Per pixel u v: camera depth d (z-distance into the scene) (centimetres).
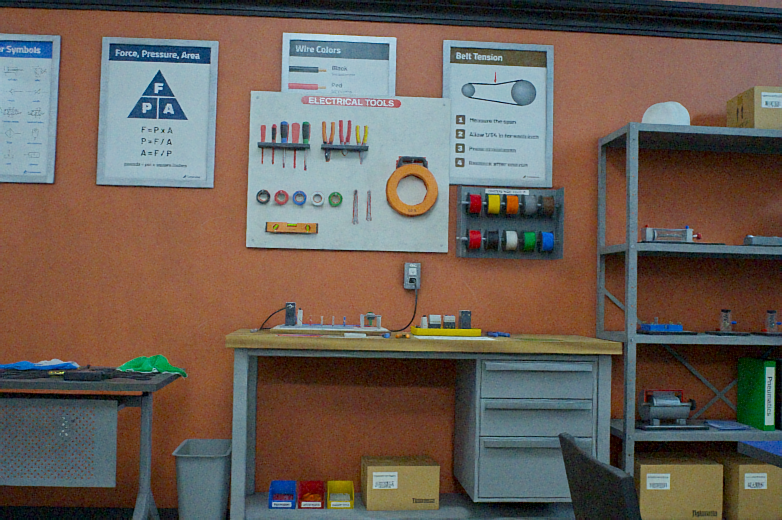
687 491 347.1
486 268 381.4
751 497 349.1
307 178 375.1
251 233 372.3
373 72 380.0
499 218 382.4
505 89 384.4
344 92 378.7
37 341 365.1
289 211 373.9
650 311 386.6
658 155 389.6
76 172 369.0
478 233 370.9
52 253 366.9
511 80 384.8
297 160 375.0
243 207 374.0
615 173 387.7
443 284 379.7
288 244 373.4
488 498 318.0
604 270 383.4
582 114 387.5
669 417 357.7
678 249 345.7
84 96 370.4
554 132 386.1
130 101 371.2
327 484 354.4
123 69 371.5
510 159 383.4
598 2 380.8
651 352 385.9
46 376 282.3
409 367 377.2
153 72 372.4
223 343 371.2
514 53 385.4
